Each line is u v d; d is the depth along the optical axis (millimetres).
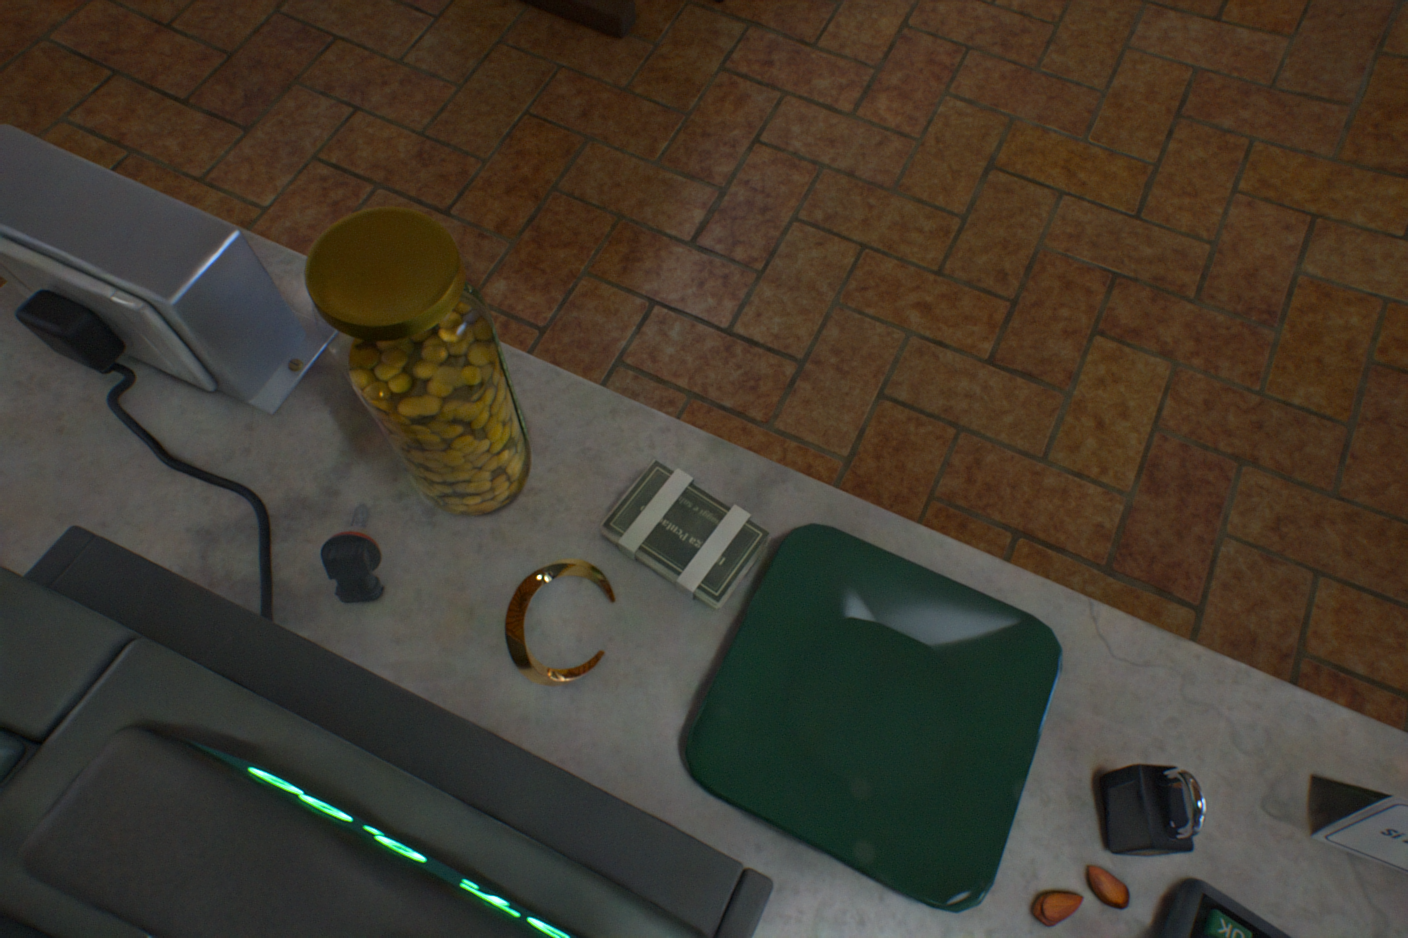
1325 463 1635
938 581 528
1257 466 1632
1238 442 1649
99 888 175
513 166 1887
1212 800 497
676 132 1939
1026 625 519
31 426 576
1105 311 1765
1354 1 2114
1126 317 1760
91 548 429
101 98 1927
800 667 516
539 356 1695
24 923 303
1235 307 1774
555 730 504
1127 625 537
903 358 1711
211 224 514
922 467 1615
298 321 594
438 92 1966
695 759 482
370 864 178
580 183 1872
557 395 595
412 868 182
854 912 470
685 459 577
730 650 508
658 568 536
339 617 529
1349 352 1734
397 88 1968
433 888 178
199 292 507
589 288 1763
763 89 1994
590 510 561
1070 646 531
